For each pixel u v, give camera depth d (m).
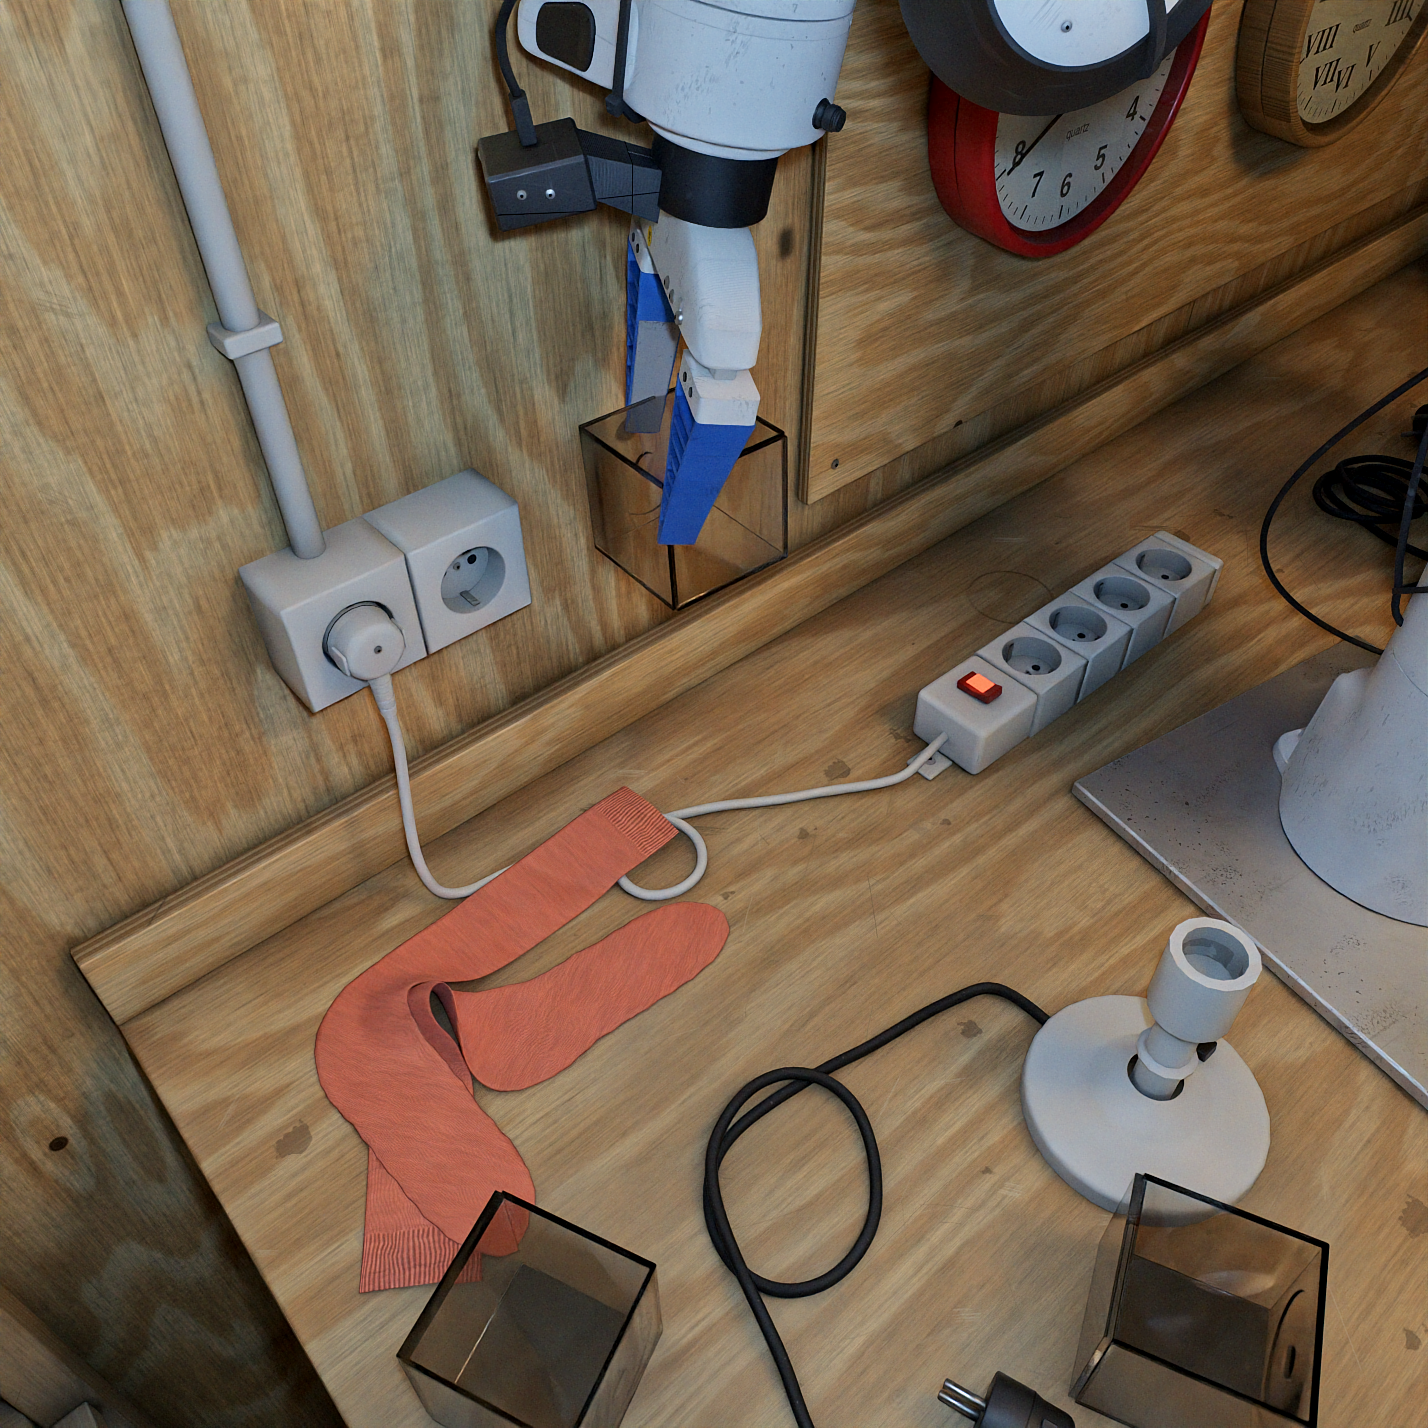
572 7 0.475
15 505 0.509
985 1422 0.501
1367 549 0.982
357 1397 0.541
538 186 0.486
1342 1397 0.537
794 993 0.688
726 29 0.439
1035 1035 0.654
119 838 0.635
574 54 0.486
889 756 0.821
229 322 0.513
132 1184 0.787
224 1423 1.028
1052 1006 0.680
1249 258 1.110
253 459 0.570
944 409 0.910
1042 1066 0.636
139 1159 0.779
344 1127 0.633
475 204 0.576
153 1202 0.811
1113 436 1.102
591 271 0.642
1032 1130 0.622
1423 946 0.692
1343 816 0.708
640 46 0.461
